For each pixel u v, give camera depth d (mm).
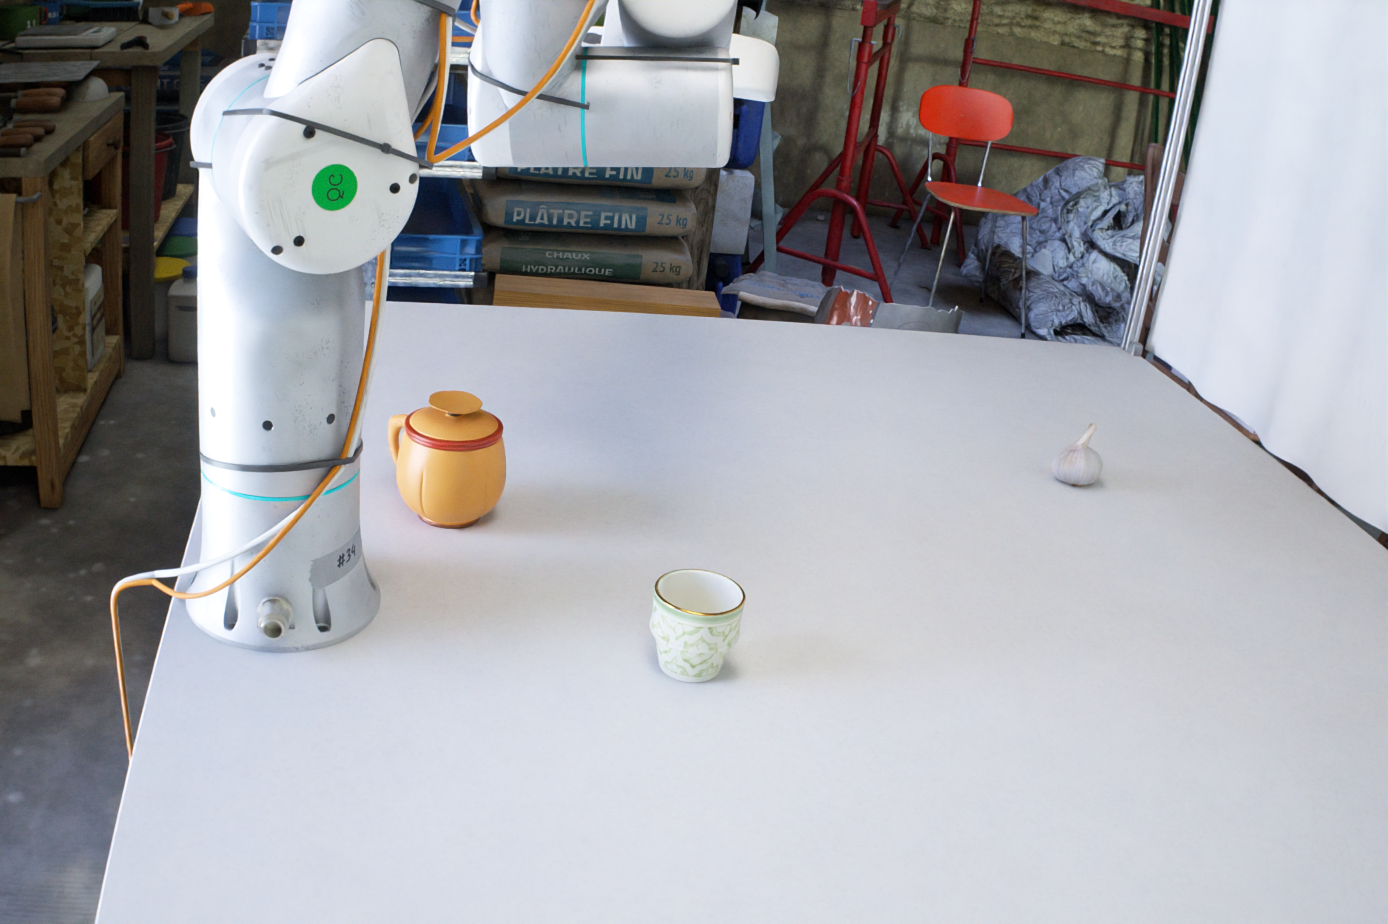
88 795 1785
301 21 751
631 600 1093
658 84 992
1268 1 1643
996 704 1015
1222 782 945
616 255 3127
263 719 872
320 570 955
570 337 1672
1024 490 1413
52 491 2526
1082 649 1110
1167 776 946
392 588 1057
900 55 5695
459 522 1164
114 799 1789
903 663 1055
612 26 1117
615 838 816
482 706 927
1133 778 940
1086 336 4663
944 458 1466
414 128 1992
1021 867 834
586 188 3099
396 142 778
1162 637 1147
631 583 1119
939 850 842
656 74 993
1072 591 1208
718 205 3790
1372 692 1094
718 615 957
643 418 1457
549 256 3089
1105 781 933
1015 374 1779
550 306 2952
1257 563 1319
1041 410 1659
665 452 1379
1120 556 1292
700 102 993
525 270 3092
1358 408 1476
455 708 920
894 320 2707
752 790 880
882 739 954
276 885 728
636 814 841
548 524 1197
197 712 866
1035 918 788
